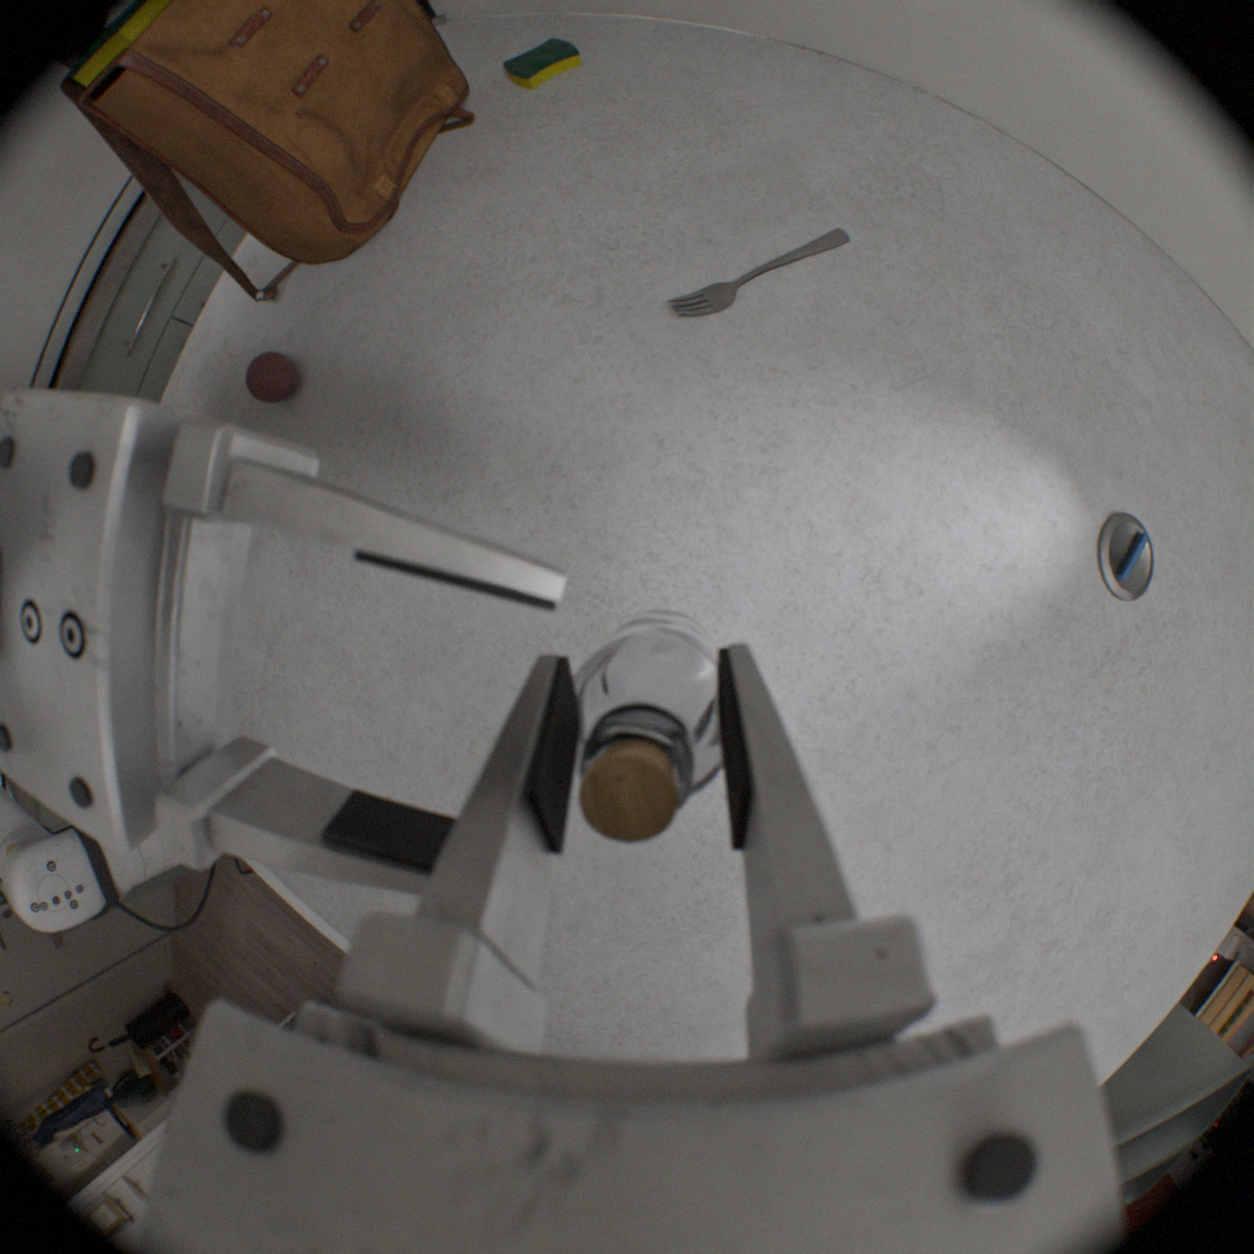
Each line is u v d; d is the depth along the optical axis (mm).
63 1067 898
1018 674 346
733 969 408
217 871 1600
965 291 329
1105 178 236
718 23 327
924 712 365
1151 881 311
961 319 333
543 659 92
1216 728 288
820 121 334
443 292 421
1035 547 337
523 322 407
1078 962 332
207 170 237
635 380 393
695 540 393
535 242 400
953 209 319
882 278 345
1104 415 308
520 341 409
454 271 417
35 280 295
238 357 479
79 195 273
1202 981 807
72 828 260
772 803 58
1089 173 248
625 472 400
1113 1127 257
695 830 406
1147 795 315
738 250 367
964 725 359
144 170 210
